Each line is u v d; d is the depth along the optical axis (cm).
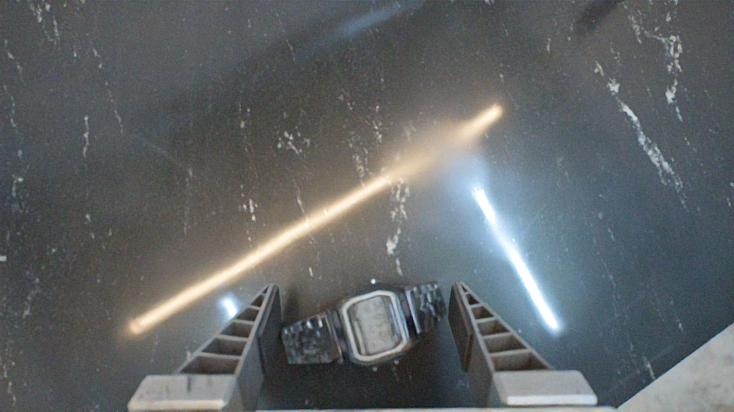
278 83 21.1
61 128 20.1
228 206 20.1
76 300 19.0
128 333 18.9
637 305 20.6
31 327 18.7
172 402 11.0
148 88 20.7
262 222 20.0
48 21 20.9
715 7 23.4
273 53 21.4
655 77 22.5
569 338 20.1
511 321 20.1
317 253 20.0
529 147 21.5
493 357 13.3
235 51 21.3
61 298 19.0
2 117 20.0
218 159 20.4
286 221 20.1
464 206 20.8
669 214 21.4
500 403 11.5
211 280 19.5
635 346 20.3
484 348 13.6
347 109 21.2
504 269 20.4
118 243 19.5
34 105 20.2
